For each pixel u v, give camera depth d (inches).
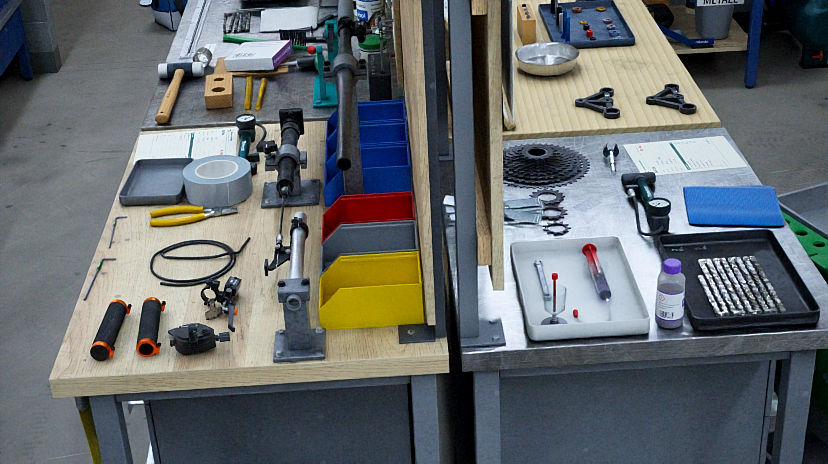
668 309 75.96
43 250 163.12
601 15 127.83
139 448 125.62
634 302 79.23
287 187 89.37
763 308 77.81
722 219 88.01
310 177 97.58
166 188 96.69
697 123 103.61
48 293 153.36
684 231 87.38
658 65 115.27
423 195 70.39
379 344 76.52
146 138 105.53
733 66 209.50
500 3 65.54
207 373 75.10
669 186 93.57
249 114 104.27
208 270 85.43
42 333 145.36
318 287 82.81
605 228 88.25
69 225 169.03
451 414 128.35
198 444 95.02
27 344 143.43
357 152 88.09
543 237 87.49
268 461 96.12
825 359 99.42
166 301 82.07
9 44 205.87
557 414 87.53
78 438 127.50
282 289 74.04
